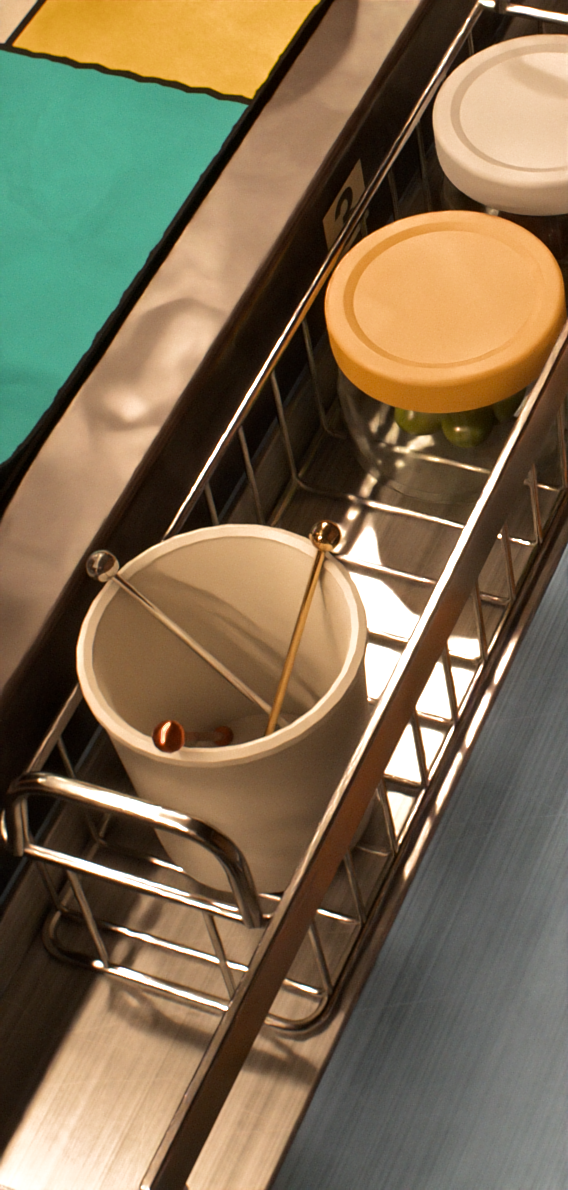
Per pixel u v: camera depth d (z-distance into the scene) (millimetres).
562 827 987
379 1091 919
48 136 821
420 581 790
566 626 1049
